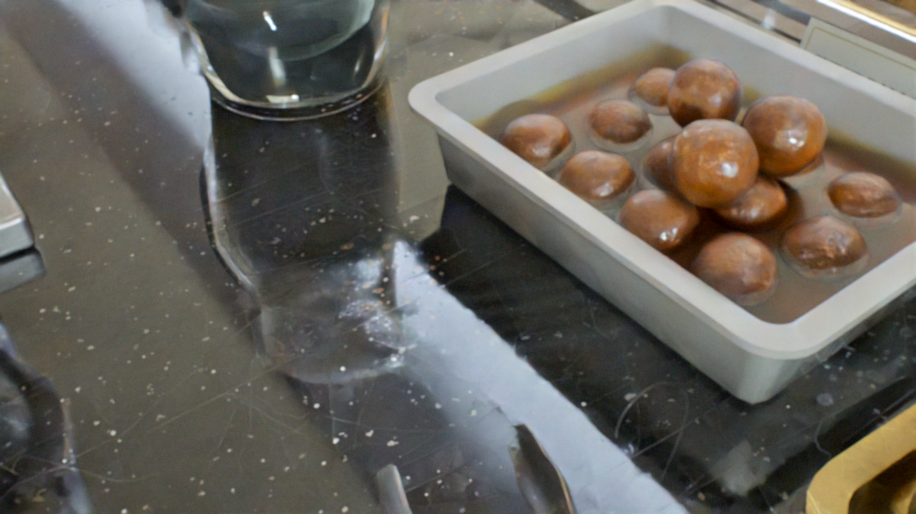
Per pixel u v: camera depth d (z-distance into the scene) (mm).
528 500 330
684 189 422
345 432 379
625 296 415
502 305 434
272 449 374
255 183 509
